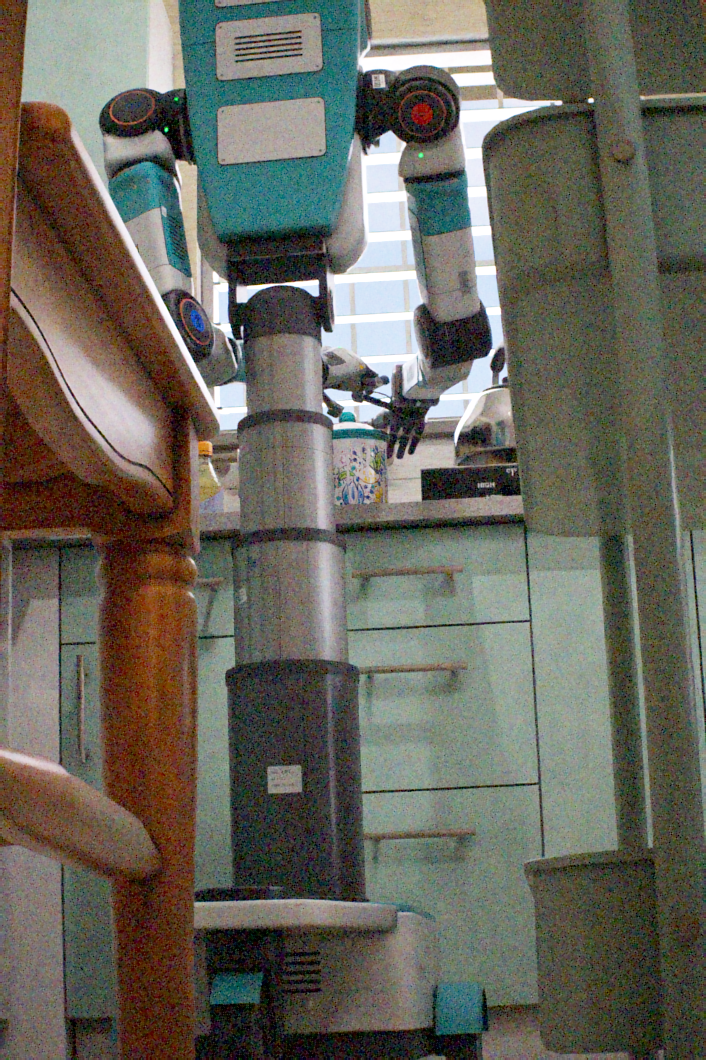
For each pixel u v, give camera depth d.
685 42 1.058
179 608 0.998
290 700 2.191
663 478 0.635
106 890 2.779
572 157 0.689
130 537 1.000
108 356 0.859
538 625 2.833
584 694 2.800
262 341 2.349
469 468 2.956
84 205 0.744
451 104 2.434
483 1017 2.208
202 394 1.011
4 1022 2.739
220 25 2.450
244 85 2.432
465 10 3.743
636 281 0.653
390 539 2.886
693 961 0.592
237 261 2.387
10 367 0.741
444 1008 2.097
